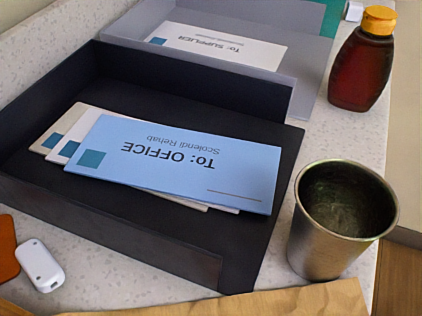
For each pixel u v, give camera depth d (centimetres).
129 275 34.5
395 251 137.9
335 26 70.8
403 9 84.9
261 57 61.0
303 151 46.9
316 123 50.8
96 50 53.5
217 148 44.5
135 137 45.5
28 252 33.9
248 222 38.7
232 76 47.6
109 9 64.1
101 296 33.0
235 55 61.2
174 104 52.2
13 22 50.6
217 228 38.0
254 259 35.7
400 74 95.9
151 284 34.0
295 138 47.9
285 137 48.0
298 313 32.2
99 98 52.7
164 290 33.6
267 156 43.8
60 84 49.0
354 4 71.6
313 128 50.0
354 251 28.4
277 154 44.1
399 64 94.2
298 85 56.3
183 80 51.2
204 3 72.0
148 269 35.0
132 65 52.9
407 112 102.5
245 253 36.1
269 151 44.4
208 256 29.3
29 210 37.7
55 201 33.5
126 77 55.0
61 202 33.1
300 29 68.2
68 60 49.0
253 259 35.7
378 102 54.7
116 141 44.9
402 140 109.3
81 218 33.8
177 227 38.0
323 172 32.4
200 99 52.4
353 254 28.9
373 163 45.7
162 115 50.4
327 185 33.6
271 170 42.3
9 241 36.2
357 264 35.9
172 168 42.1
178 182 40.7
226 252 36.1
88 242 36.9
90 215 32.6
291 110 52.0
